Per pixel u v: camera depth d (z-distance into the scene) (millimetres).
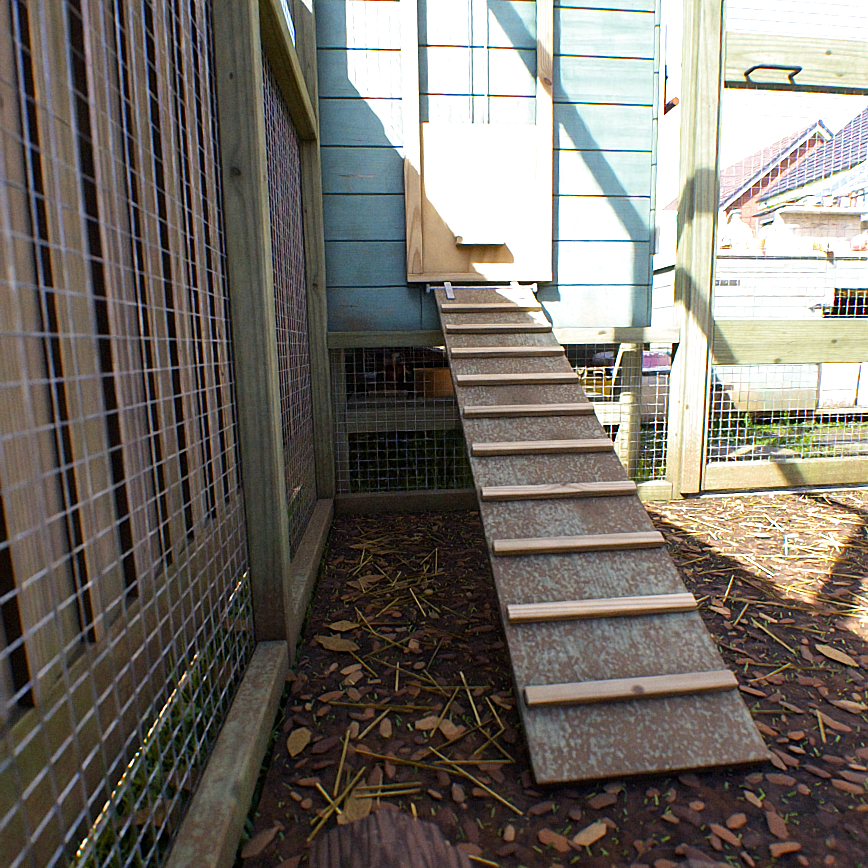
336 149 1358
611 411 1540
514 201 1403
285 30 866
